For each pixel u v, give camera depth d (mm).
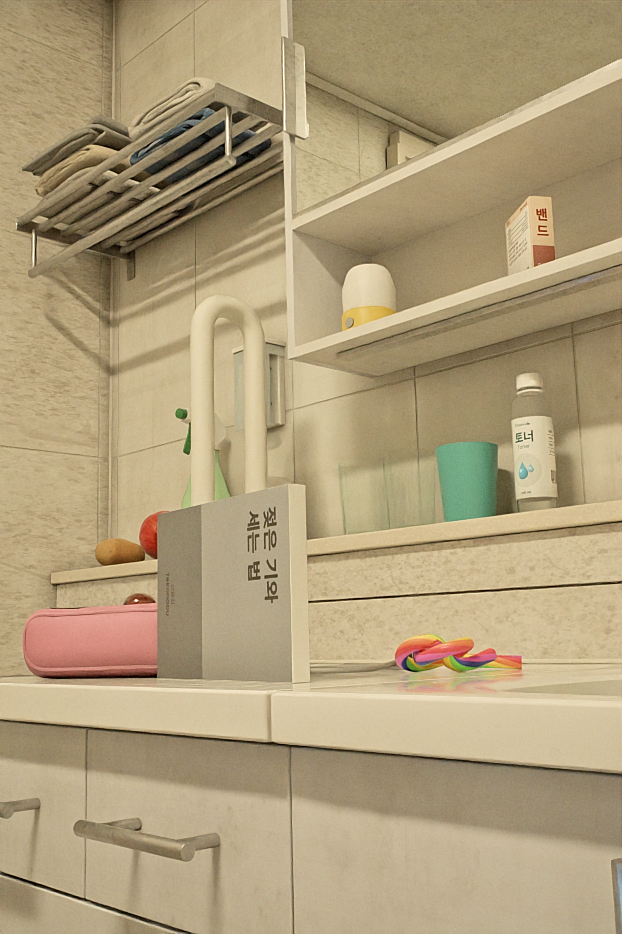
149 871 751
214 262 1760
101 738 816
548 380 1230
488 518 1125
